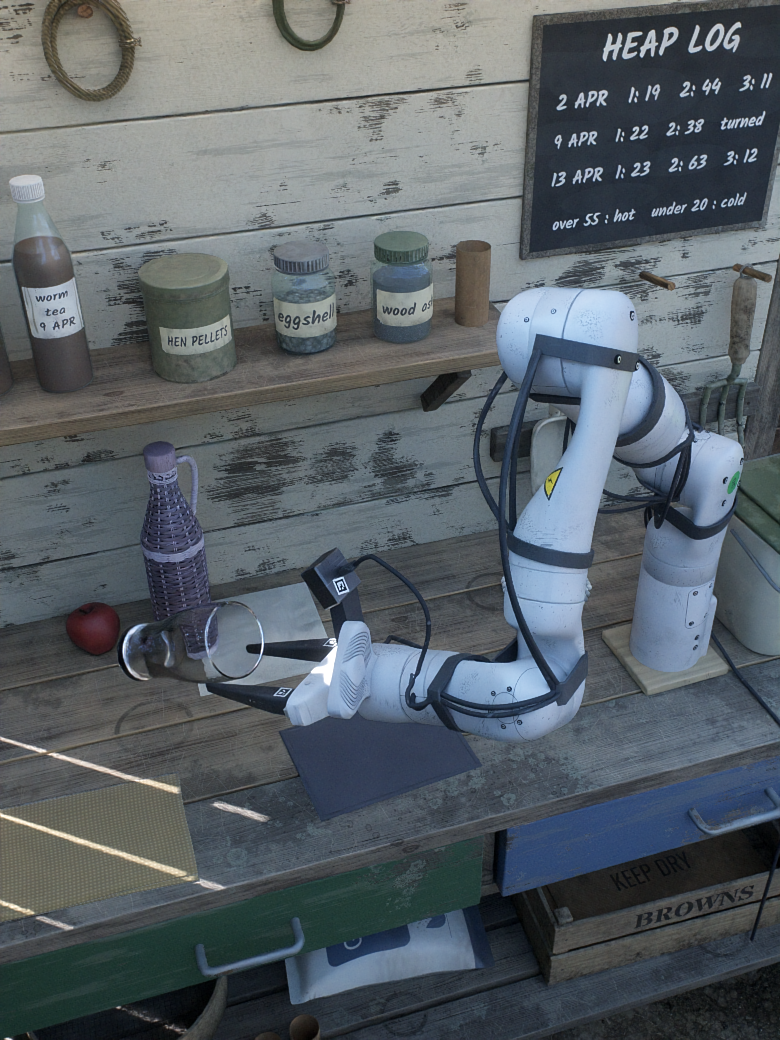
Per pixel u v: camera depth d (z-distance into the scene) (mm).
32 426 1214
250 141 1279
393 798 1289
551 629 948
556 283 1509
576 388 924
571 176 1415
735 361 1614
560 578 941
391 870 1267
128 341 1371
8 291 1292
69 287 1208
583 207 1445
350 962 1666
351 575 1051
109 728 1387
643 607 1405
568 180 1417
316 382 1290
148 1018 1665
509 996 1684
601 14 1310
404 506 1645
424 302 1332
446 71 1302
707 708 1399
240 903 1218
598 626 1531
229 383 1283
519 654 1020
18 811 1280
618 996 1681
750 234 1560
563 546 937
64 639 1525
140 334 1370
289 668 1469
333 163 1323
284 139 1290
